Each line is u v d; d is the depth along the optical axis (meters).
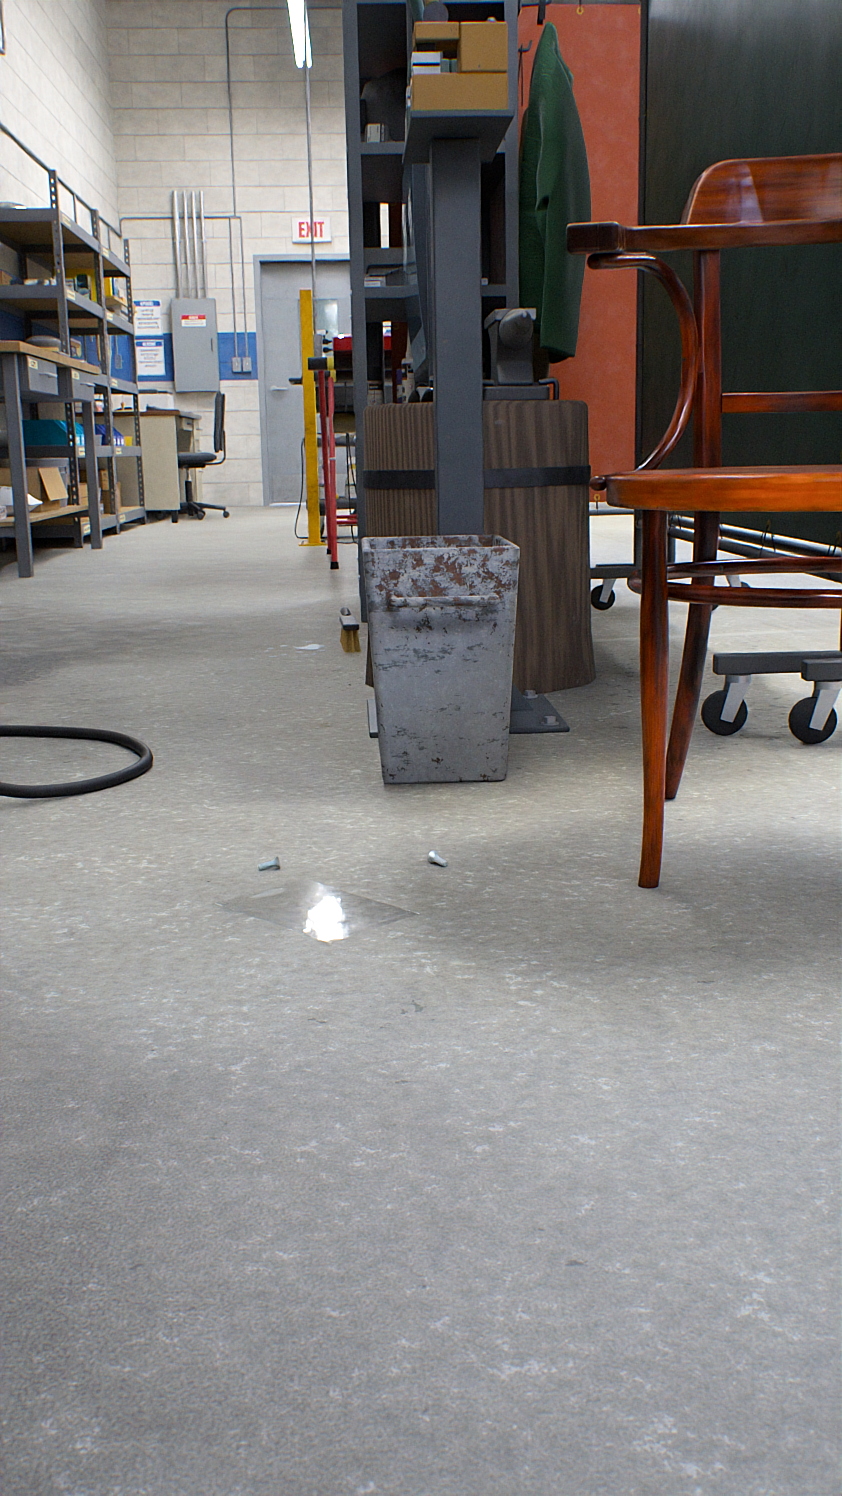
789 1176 0.979
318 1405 0.755
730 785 2.090
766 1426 0.733
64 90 10.175
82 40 10.967
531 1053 1.183
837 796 2.013
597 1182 0.975
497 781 2.144
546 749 2.362
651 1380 0.770
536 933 1.473
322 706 2.799
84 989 1.345
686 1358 0.788
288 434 13.034
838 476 1.399
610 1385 0.767
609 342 4.869
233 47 12.227
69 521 7.654
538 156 3.944
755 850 1.756
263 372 12.759
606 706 2.738
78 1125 1.073
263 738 2.499
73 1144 1.044
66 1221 0.940
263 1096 1.114
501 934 1.472
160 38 12.186
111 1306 0.846
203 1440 0.731
